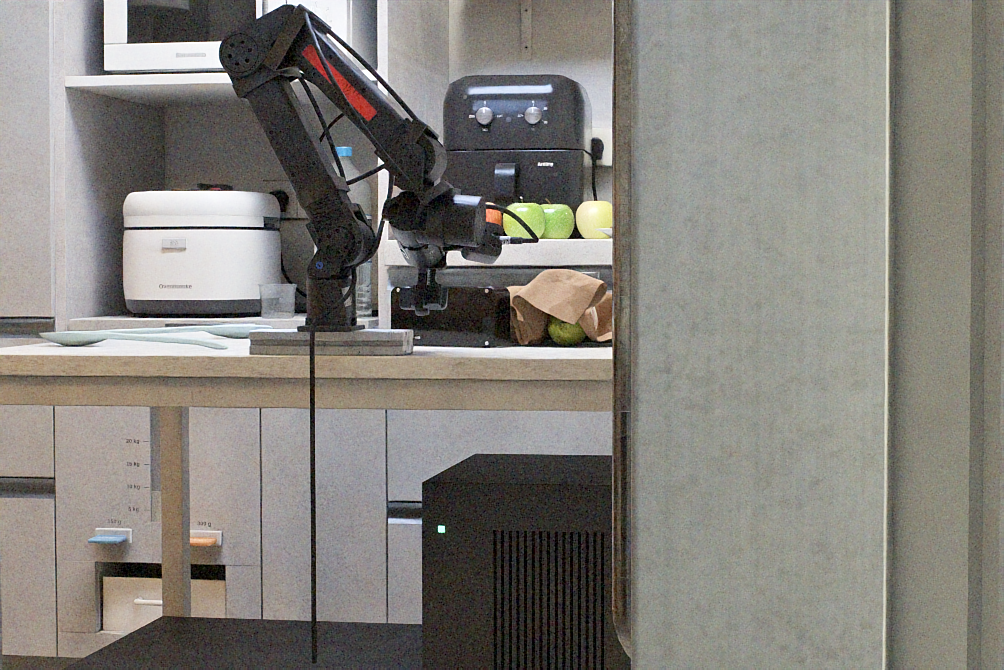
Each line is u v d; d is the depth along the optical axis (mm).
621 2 871
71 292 3574
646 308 390
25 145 3528
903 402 388
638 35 388
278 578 3482
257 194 3633
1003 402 385
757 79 384
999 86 383
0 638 2528
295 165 2415
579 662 2516
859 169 382
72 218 3577
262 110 2420
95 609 3542
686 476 390
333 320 2409
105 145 3738
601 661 2512
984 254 387
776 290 385
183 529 3251
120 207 3819
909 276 387
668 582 391
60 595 3551
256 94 2421
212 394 2435
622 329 876
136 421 3514
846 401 384
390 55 3457
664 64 387
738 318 387
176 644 3015
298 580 3476
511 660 2531
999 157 384
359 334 2403
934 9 384
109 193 3760
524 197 3607
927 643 389
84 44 3627
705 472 389
